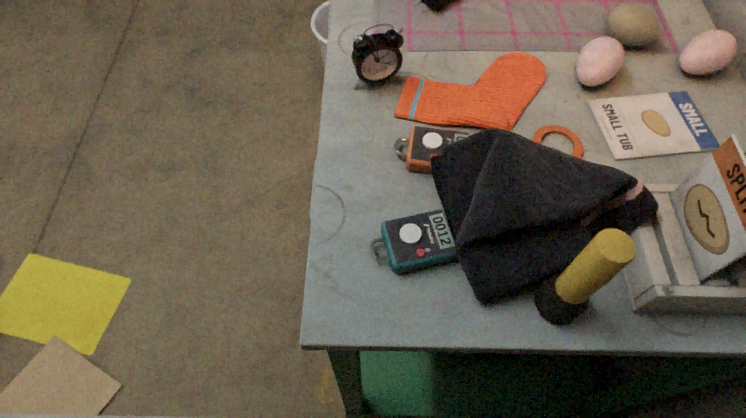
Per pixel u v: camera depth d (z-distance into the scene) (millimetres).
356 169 616
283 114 1790
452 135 613
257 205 1588
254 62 1930
